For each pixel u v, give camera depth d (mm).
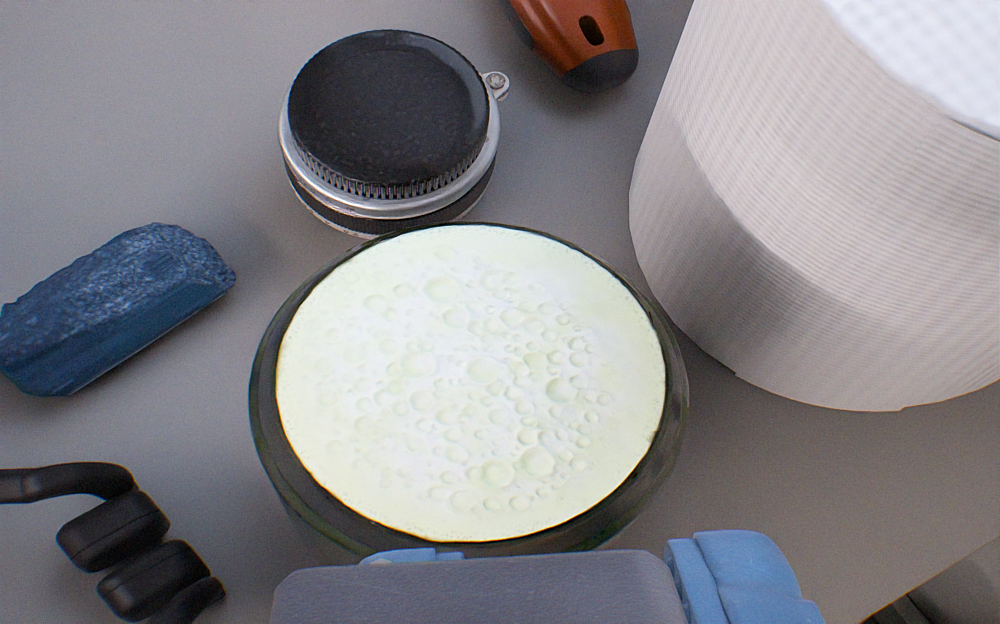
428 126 503
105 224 543
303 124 501
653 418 401
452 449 392
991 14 334
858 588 525
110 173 547
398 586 183
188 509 520
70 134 550
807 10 340
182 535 518
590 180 556
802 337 479
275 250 544
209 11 564
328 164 498
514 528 392
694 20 426
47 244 540
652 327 407
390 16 567
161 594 493
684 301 521
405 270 403
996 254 381
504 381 395
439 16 568
